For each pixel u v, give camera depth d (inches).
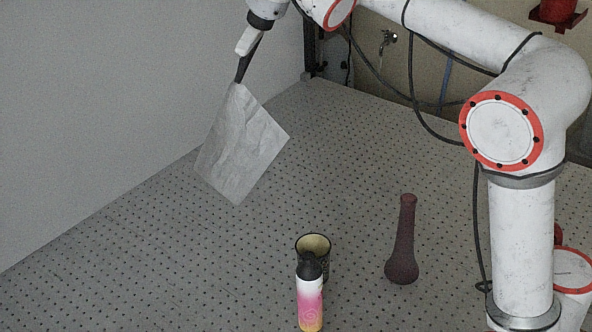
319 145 68.68
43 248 56.40
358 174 63.90
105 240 56.98
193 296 50.85
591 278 39.53
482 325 47.28
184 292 51.26
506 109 28.48
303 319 46.11
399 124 71.65
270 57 74.51
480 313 48.25
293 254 54.45
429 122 71.74
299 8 38.45
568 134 100.99
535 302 34.81
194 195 62.29
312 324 46.22
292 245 55.41
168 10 58.60
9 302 51.09
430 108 118.27
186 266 53.76
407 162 65.33
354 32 121.88
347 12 39.00
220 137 48.41
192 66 64.02
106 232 57.90
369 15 117.12
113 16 53.73
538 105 27.96
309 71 81.20
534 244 32.72
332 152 67.44
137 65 57.94
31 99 50.13
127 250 55.75
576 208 58.12
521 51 33.71
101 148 58.05
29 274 53.71
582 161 84.51
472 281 51.04
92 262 54.65
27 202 53.47
